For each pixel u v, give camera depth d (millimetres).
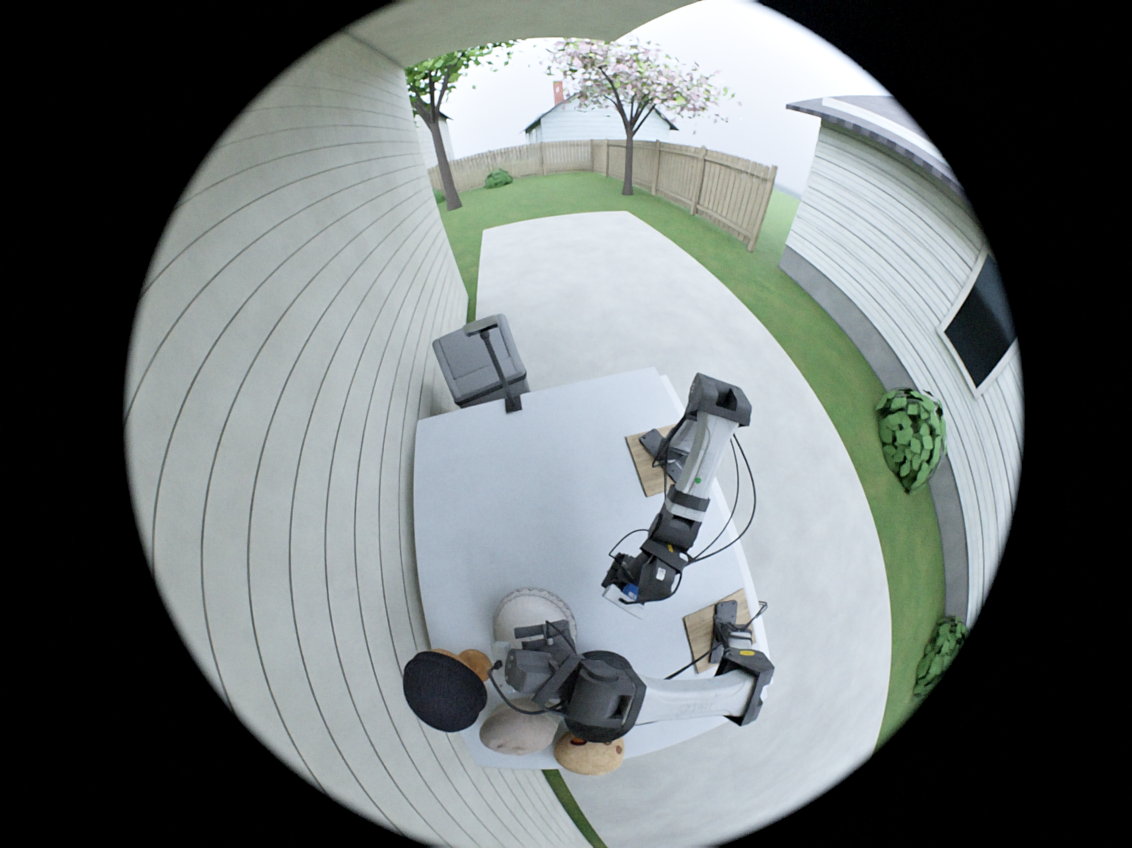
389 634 440
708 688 165
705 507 362
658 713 149
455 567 627
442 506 724
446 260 1884
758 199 2603
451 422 883
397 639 458
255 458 239
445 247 1870
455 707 239
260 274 221
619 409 878
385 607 489
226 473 152
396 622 497
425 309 1364
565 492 741
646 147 4443
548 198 5149
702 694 157
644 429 835
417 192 1176
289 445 350
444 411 1453
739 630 386
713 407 350
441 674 294
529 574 621
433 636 505
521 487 754
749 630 380
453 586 596
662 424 841
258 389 265
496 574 620
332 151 288
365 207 633
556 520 699
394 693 301
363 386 708
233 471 172
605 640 514
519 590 535
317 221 379
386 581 550
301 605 225
